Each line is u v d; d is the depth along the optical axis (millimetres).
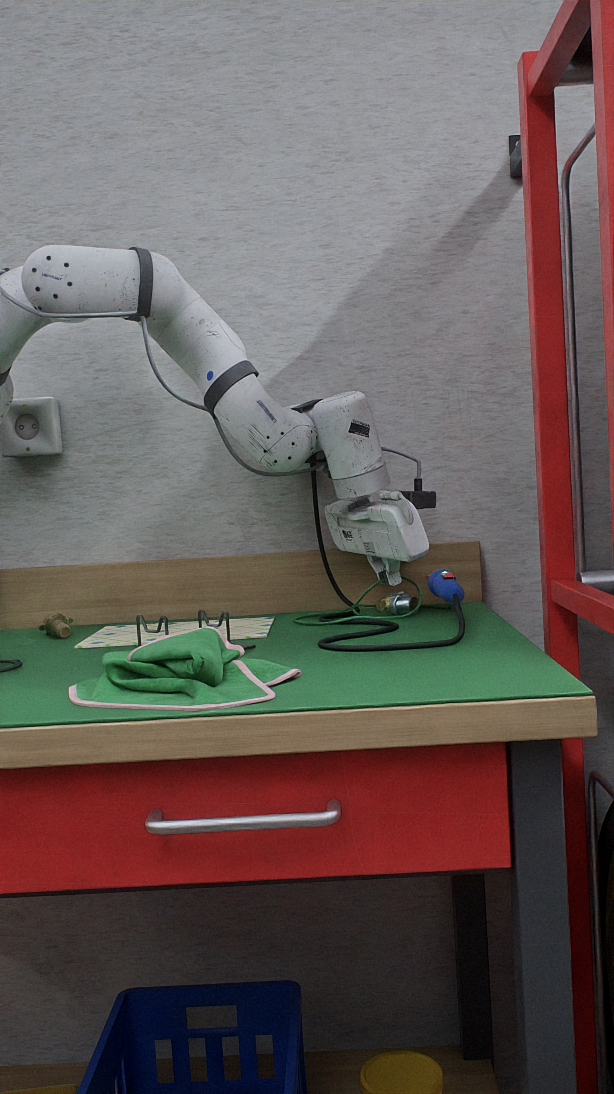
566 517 1365
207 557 1503
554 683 899
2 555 1539
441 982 1569
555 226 1338
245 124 1485
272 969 1574
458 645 1127
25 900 1576
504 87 1473
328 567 1480
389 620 1356
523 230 1486
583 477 1509
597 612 1132
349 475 1331
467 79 1473
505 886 1556
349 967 1571
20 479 1530
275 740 867
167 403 1517
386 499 1323
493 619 1306
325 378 1508
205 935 1573
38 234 1504
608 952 1389
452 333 1499
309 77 1478
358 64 1475
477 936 1486
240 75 1480
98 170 1495
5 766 875
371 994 1573
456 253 1491
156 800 904
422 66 1473
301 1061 1401
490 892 1557
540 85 1289
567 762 1388
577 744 1386
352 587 1499
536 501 1513
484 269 1491
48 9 1481
